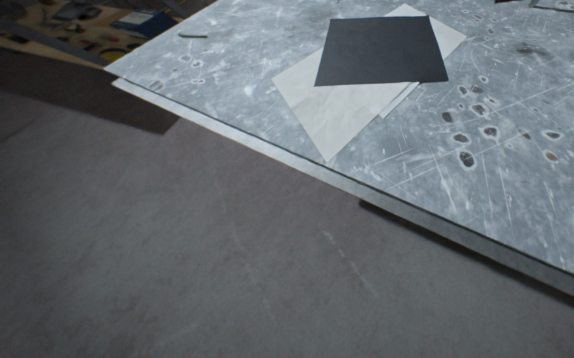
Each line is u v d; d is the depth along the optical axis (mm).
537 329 600
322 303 640
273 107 281
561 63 329
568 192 208
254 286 667
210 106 283
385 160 231
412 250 721
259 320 618
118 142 1004
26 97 1197
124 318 625
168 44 375
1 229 777
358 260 705
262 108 280
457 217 195
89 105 1153
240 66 334
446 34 382
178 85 309
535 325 605
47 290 667
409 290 656
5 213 811
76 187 871
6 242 751
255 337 597
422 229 760
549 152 235
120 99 1178
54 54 1114
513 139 246
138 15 1168
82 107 1144
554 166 224
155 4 1904
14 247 741
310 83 307
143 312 632
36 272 696
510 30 390
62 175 904
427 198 206
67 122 1082
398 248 725
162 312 632
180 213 804
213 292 659
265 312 629
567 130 252
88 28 1275
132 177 895
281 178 884
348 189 236
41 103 1166
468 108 275
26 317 629
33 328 614
